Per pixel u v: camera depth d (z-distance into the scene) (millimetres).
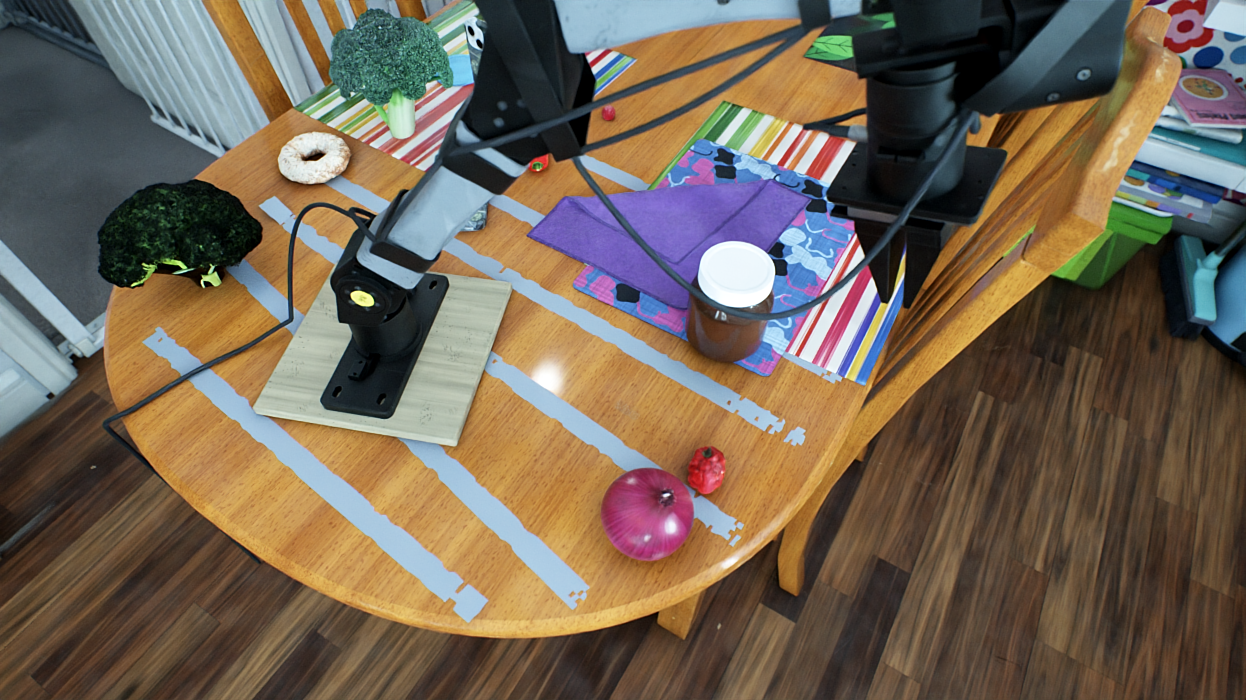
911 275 529
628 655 1272
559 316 790
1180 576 1351
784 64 1095
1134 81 602
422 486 665
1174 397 1597
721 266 681
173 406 721
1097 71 392
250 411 717
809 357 752
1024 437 1537
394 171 945
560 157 474
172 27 1703
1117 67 389
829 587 1343
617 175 937
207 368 750
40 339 1549
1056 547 1387
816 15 383
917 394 1607
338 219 889
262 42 1708
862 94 1045
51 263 1879
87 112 2292
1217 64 1640
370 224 646
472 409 716
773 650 1275
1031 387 1616
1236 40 1591
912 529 1412
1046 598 1328
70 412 1594
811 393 725
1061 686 1235
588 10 404
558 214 888
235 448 691
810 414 710
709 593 1338
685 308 780
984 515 1429
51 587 1354
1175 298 1737
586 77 516
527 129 459
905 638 1286
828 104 1031
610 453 684
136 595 1343
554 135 462
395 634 1297
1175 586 1339
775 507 649
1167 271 1797
